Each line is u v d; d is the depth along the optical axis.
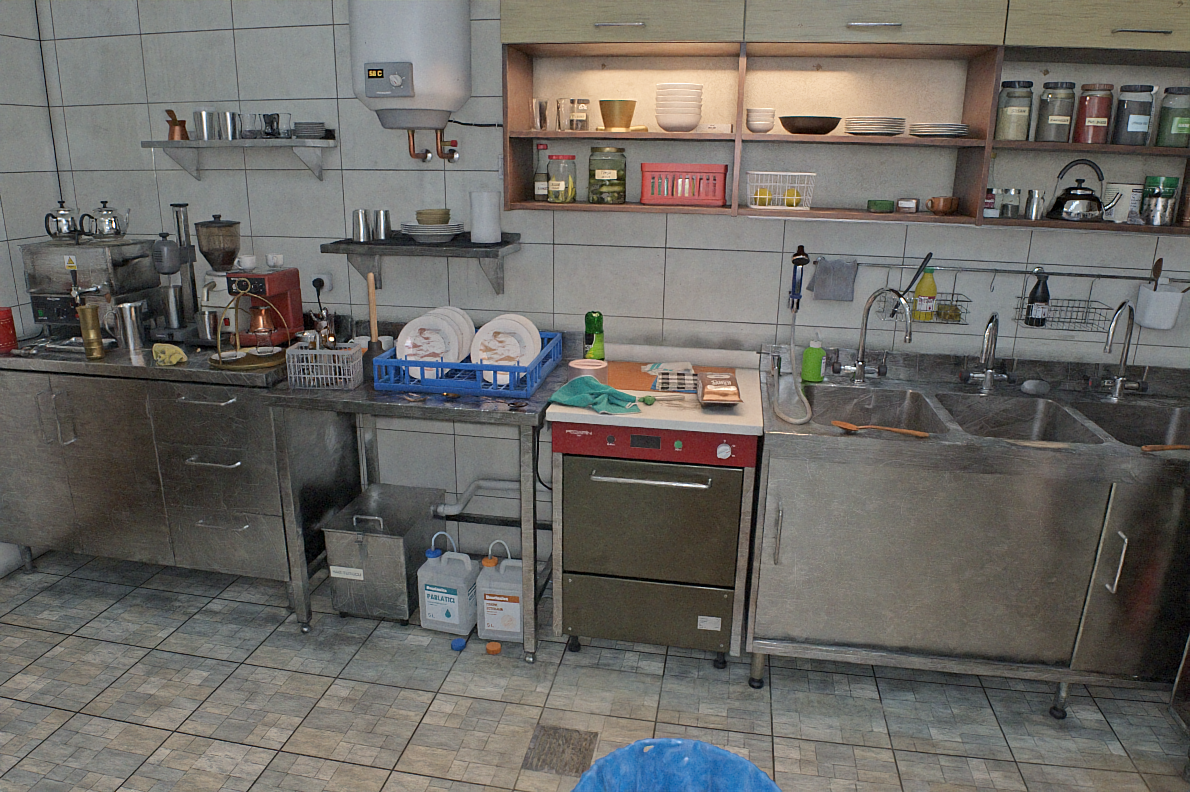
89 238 3.014
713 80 2.541
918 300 2.522
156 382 2.540
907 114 2.467
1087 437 2.212
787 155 2.567
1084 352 2.579
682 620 2.413
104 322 2.681
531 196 2.725
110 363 2.546
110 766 2.017
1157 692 2.368
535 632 2.481
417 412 2.298
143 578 2.959
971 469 2.066
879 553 2.210
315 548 2.831
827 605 2.283
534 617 2.460
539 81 2.637
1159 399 2.504
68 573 2.974
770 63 2.496
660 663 2.527
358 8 2.313
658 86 2.382
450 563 2.671
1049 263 2.521
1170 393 2.527
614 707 2.316
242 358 2.627
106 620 2.677
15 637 2.554
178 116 2.902
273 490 2.577
